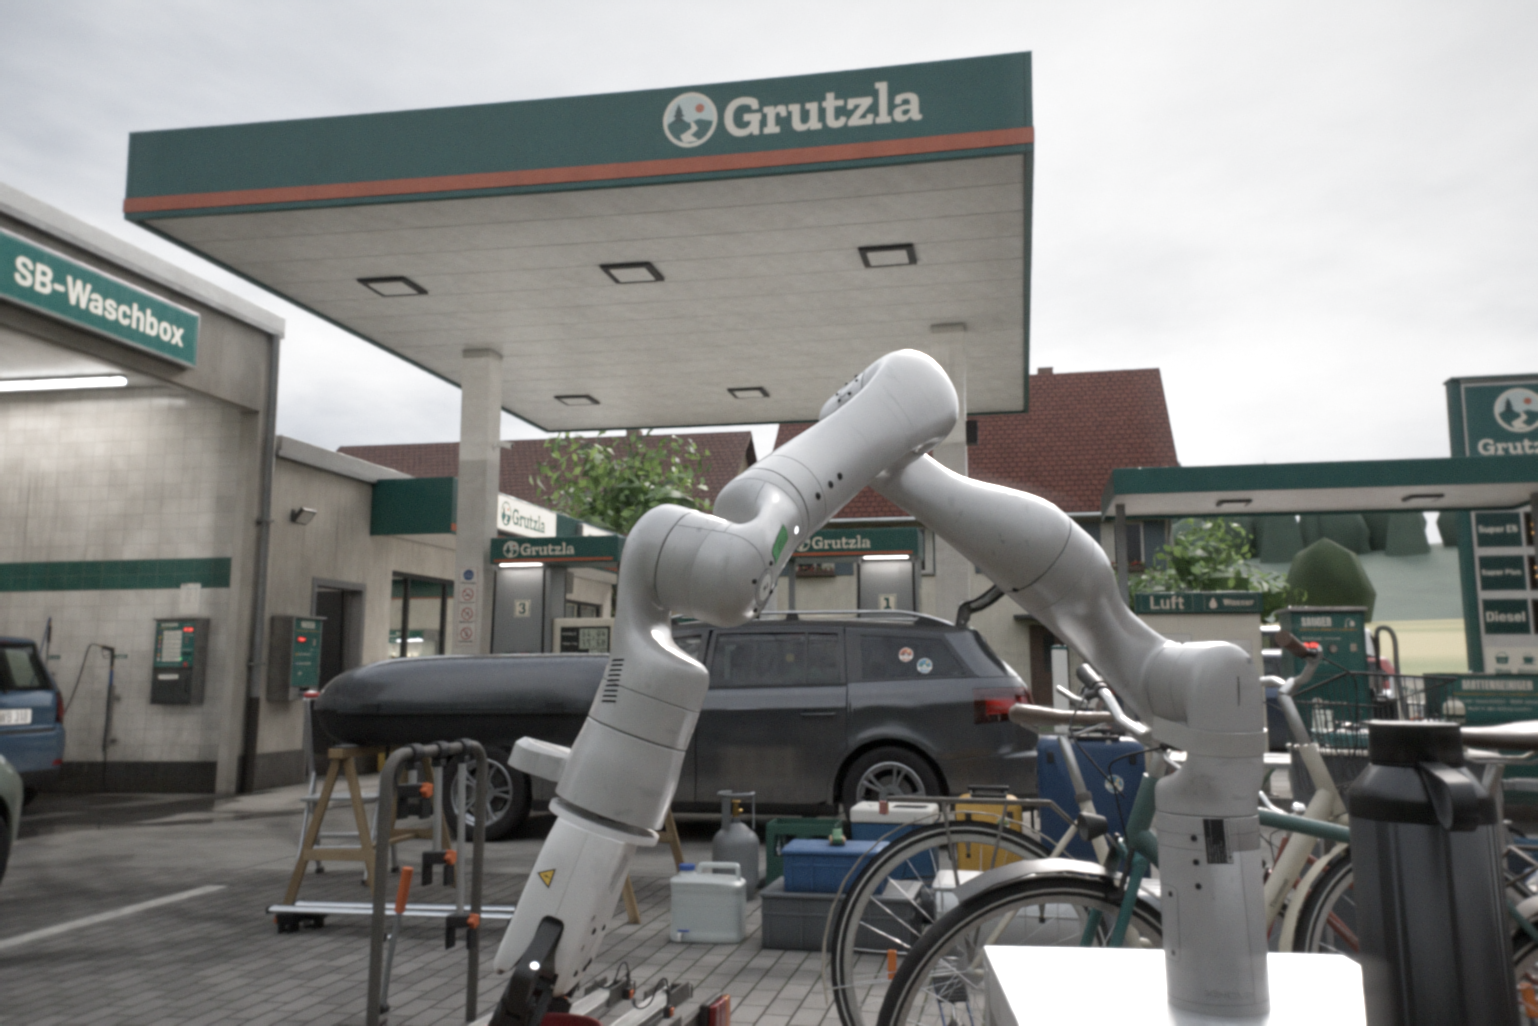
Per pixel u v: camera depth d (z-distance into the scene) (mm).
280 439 12609
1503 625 14084
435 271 10043
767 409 15120
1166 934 1165
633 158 8214
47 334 9771
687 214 8780
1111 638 1173
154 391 12617
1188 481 10118
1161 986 1221
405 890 3503
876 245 9405
